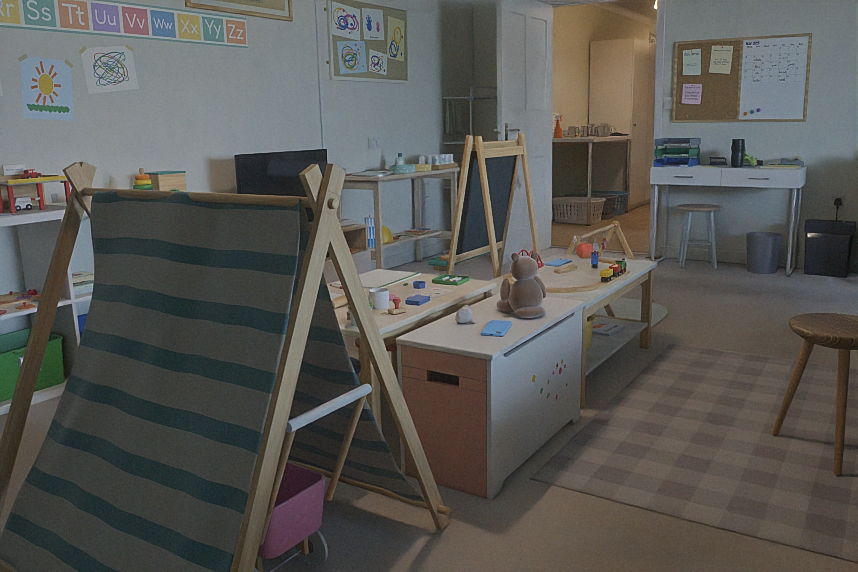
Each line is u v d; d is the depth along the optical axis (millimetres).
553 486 2173
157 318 1624
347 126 4988
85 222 3434
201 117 3946
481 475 2103
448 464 2161
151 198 1711
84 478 1645
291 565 1805
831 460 2274
